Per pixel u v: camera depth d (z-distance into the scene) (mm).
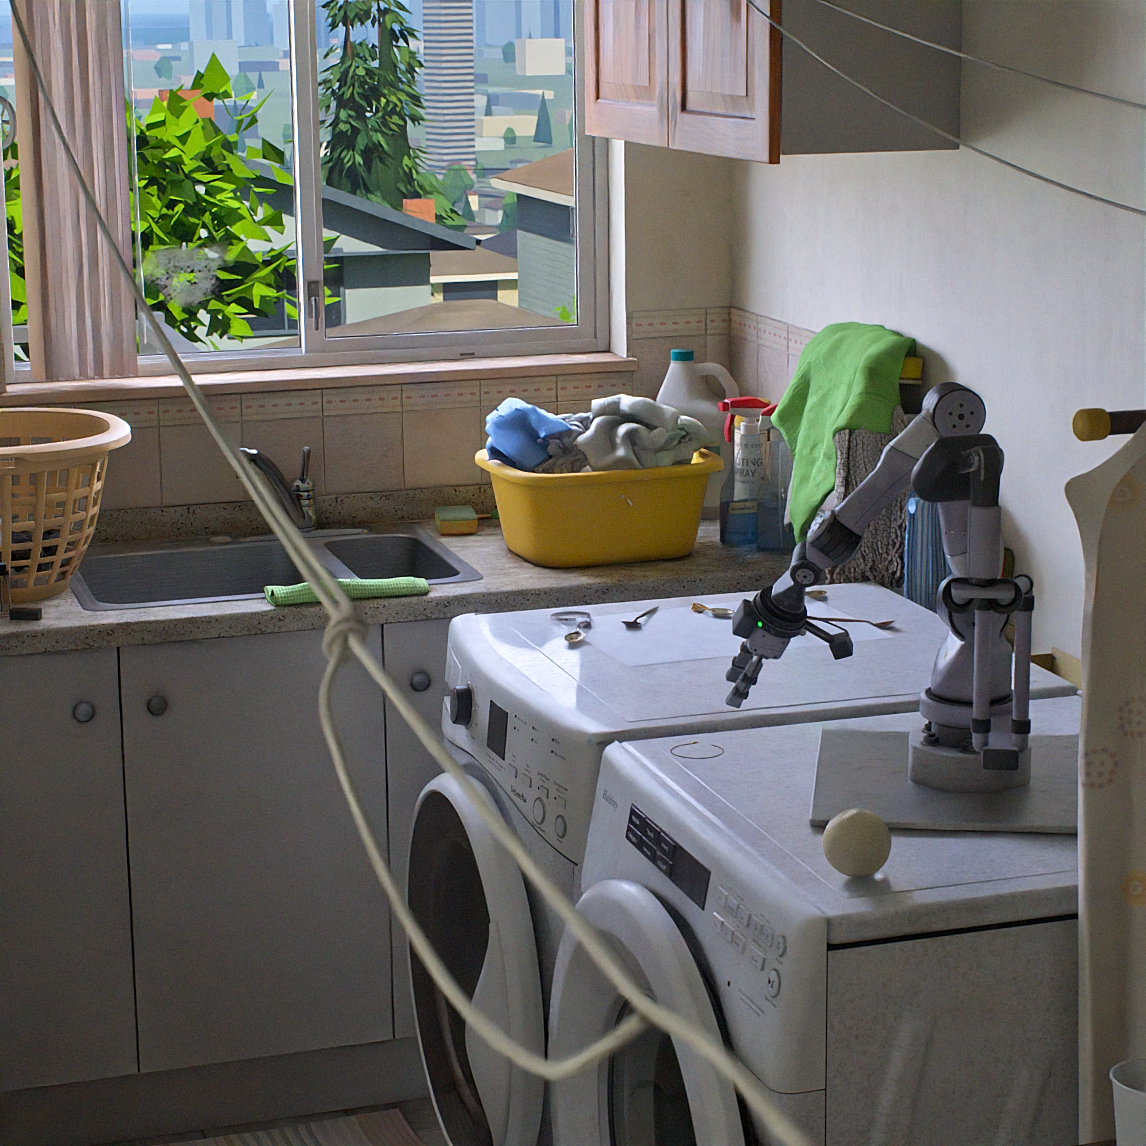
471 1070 3521
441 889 3881
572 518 4474
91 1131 4418
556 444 4508
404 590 4317
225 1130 4475
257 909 4365
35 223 4618
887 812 2990
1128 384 3621
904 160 4262
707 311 5036
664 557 4569
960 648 3059
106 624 4163
